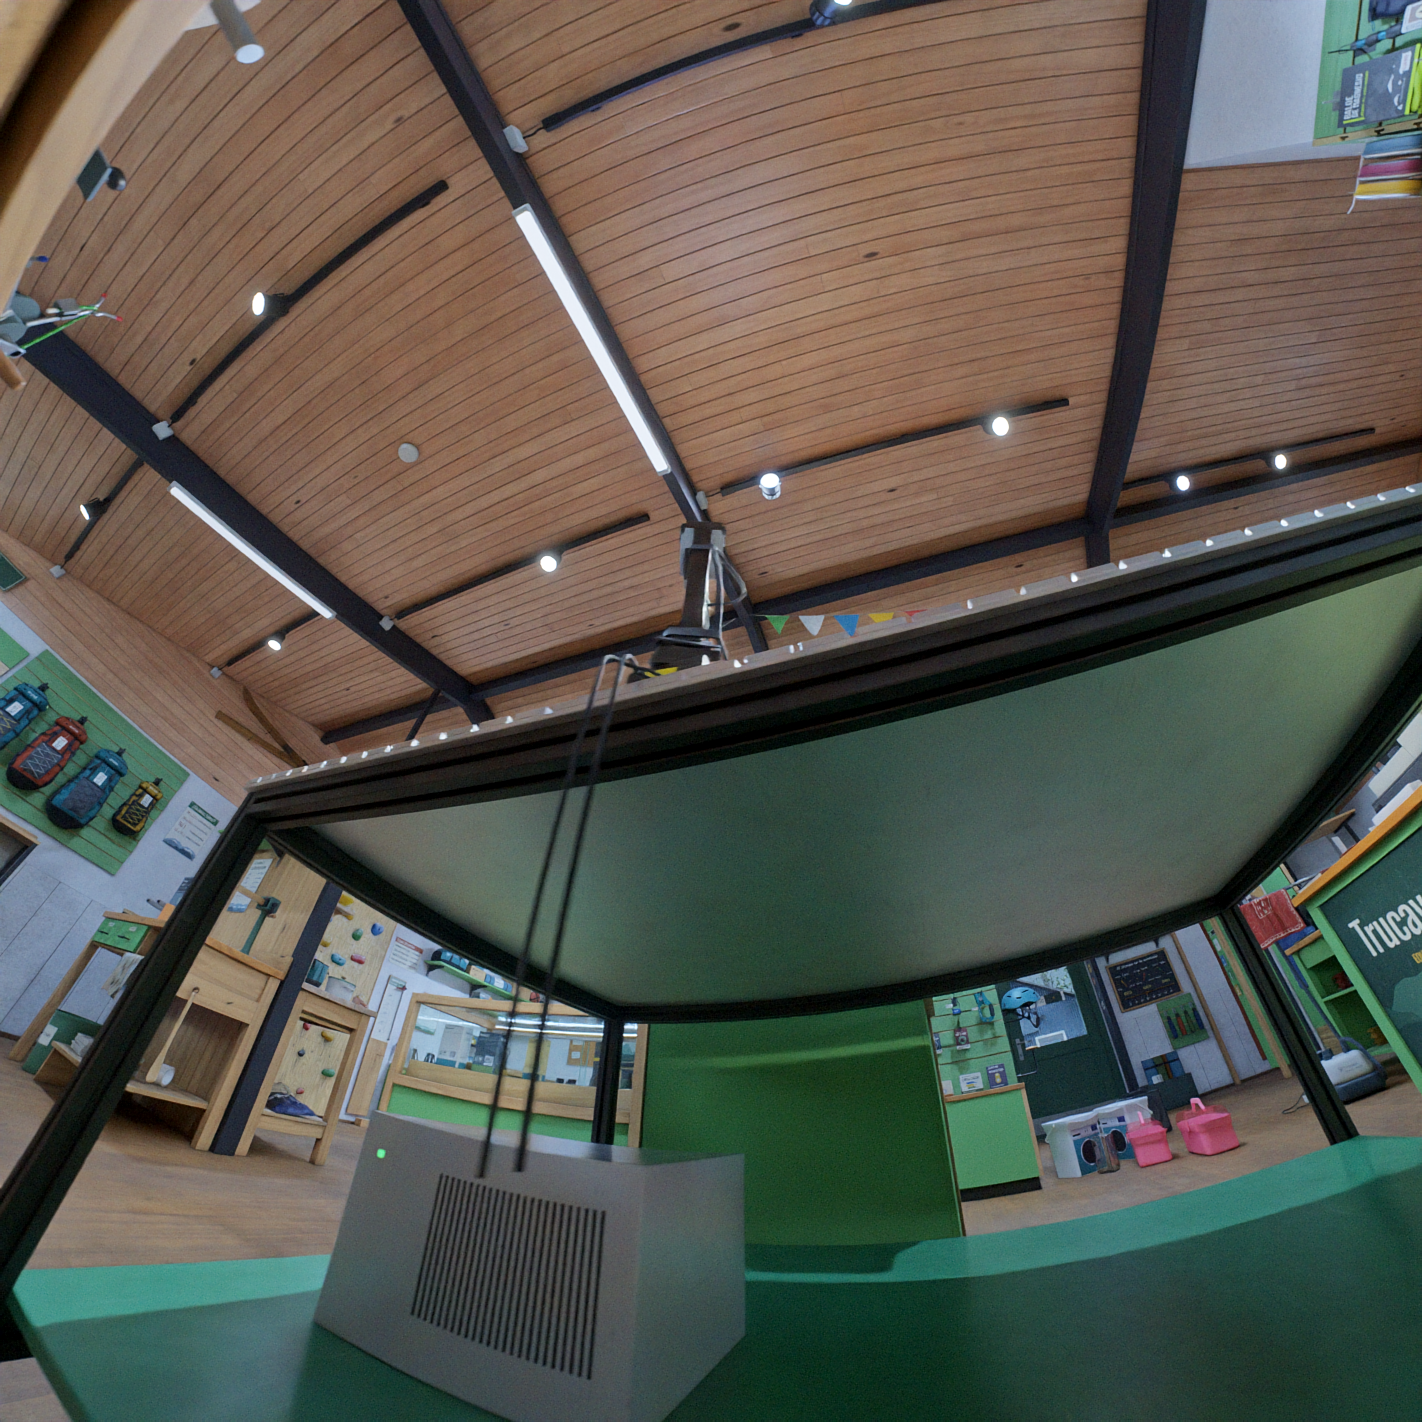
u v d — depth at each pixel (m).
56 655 2.127
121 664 2.582
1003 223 1.593
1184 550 0.373
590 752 0.447
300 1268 0.349
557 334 1.898
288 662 3.460
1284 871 3.406
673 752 0.456
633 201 1.499
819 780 0.555
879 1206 0.871
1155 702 0.488
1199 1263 0.339
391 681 3.821
